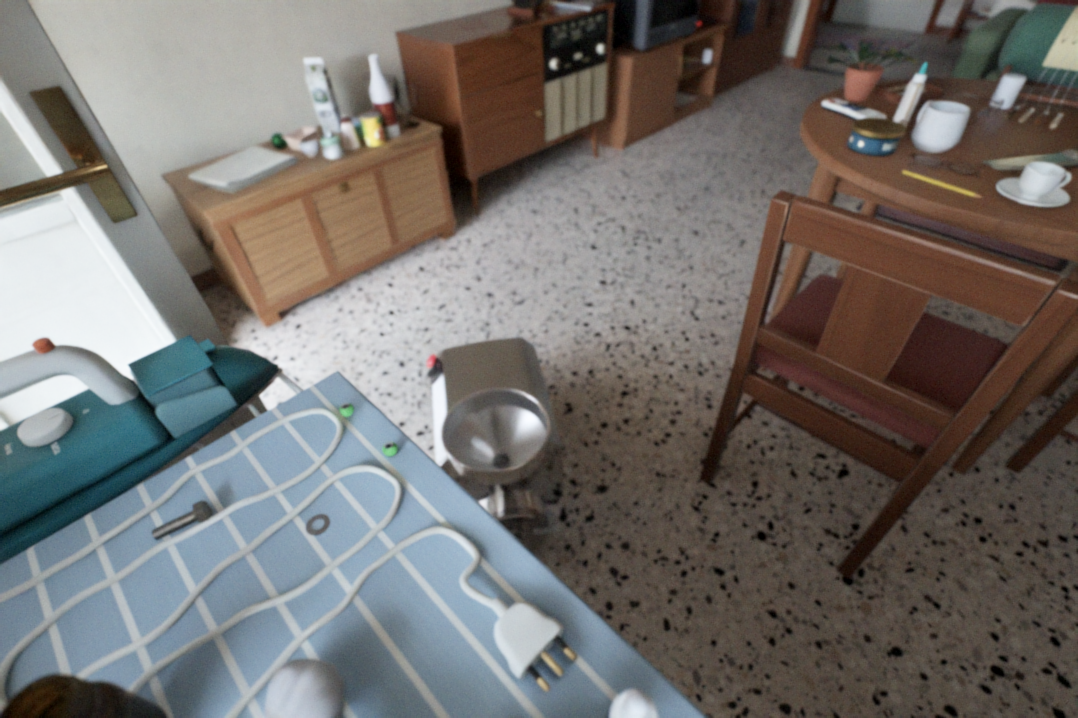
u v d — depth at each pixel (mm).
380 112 1993
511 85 2364
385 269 2299
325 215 1977
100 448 465
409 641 375
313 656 370
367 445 505
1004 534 1313
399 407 1703
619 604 1225
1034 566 1252
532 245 2397
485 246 2406
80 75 1662
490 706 344
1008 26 2499
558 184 2844
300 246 1964
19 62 491
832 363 977
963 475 1440
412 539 427
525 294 2125
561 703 344
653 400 1683
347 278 2165
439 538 432
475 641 373
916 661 1115
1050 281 660
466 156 2377
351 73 2247
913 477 986
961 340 1141
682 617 1199
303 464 492
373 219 2130
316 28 2073
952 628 1160
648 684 350
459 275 2243
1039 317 686
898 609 1193
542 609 388
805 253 1431
